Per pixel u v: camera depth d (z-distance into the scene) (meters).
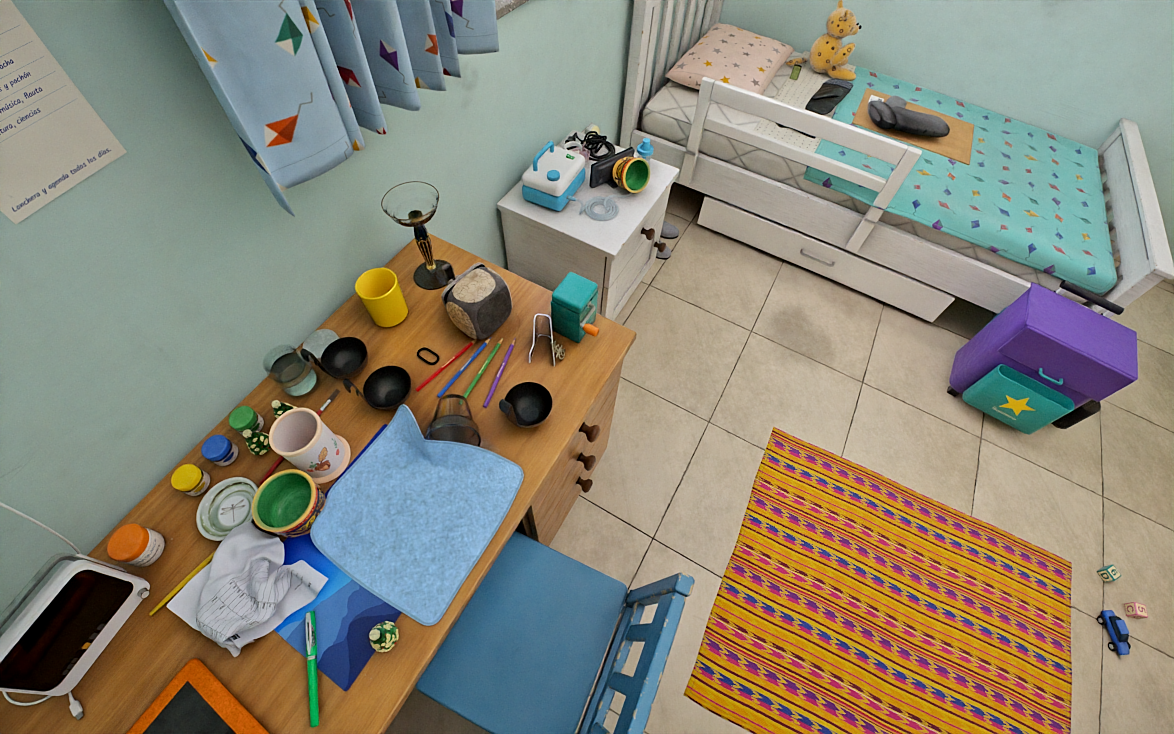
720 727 1.090
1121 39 1.514
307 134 0.597
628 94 1.715
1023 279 1.488
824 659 1.168
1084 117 1.724
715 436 1.496
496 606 0.905
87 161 0.520
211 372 0.790
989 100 1.859
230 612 0.615
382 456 0.788
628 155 1.341
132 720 0.577
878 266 1.695
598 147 1.462
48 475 0.618
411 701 1.101
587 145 1.454
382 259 1.047
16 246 0.493
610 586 0.930
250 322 0.819
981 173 1.598
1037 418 1.392
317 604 0.665
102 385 0.640
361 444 0.802
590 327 0.835
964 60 1.812
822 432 1.512
